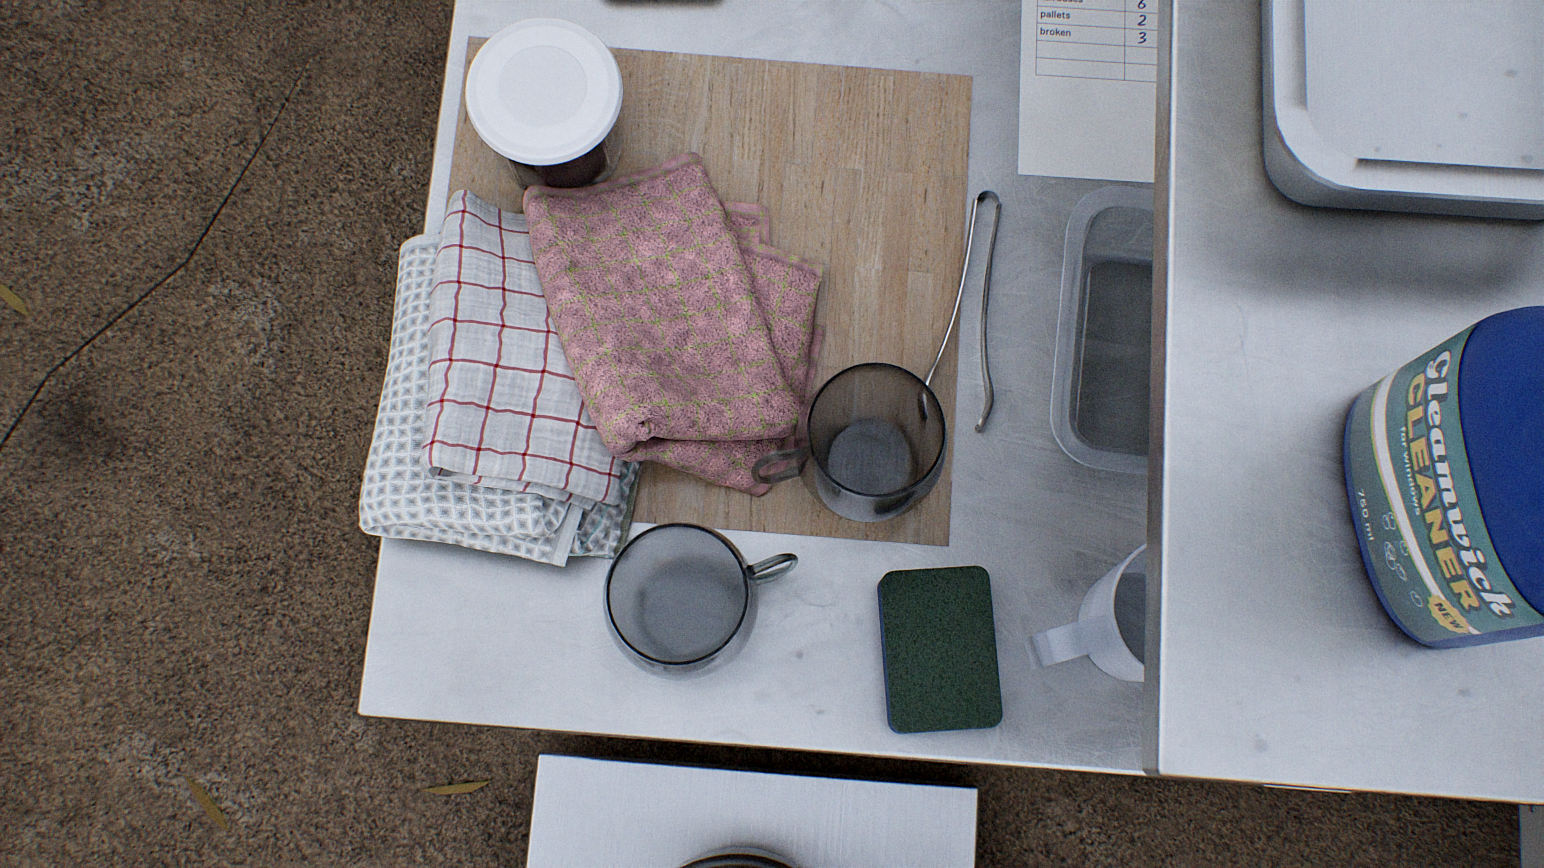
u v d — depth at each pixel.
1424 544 0.507
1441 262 0.591
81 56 1.877
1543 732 0.551
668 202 0.929
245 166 1.849
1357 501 0.555
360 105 1.870
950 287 0.940
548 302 0.881
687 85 0.966
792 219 0.947
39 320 1.799
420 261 0.911
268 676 1.711
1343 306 0.586
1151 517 0.581
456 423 0.836
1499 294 0.588
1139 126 0.967
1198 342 0.581
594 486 0.860
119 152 1.849
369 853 1.671
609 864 1.597
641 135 0.958
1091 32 0.982
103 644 1.716
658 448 0.869
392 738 1.699
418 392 0.874
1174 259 0.589
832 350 0.929
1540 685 0.554
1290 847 1.693
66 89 1.866
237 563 1.739
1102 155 0.962
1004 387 0.927
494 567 0.896
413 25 1.896
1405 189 0.527
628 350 0.865
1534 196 0.528
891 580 0.867
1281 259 0.590
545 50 0.885
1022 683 0.887
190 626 1.722
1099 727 0.882
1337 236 0.592
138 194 1.838
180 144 1.853
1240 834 1.695
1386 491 0.530
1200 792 1.704
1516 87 0.607
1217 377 0.578
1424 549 0.508
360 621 1.727
